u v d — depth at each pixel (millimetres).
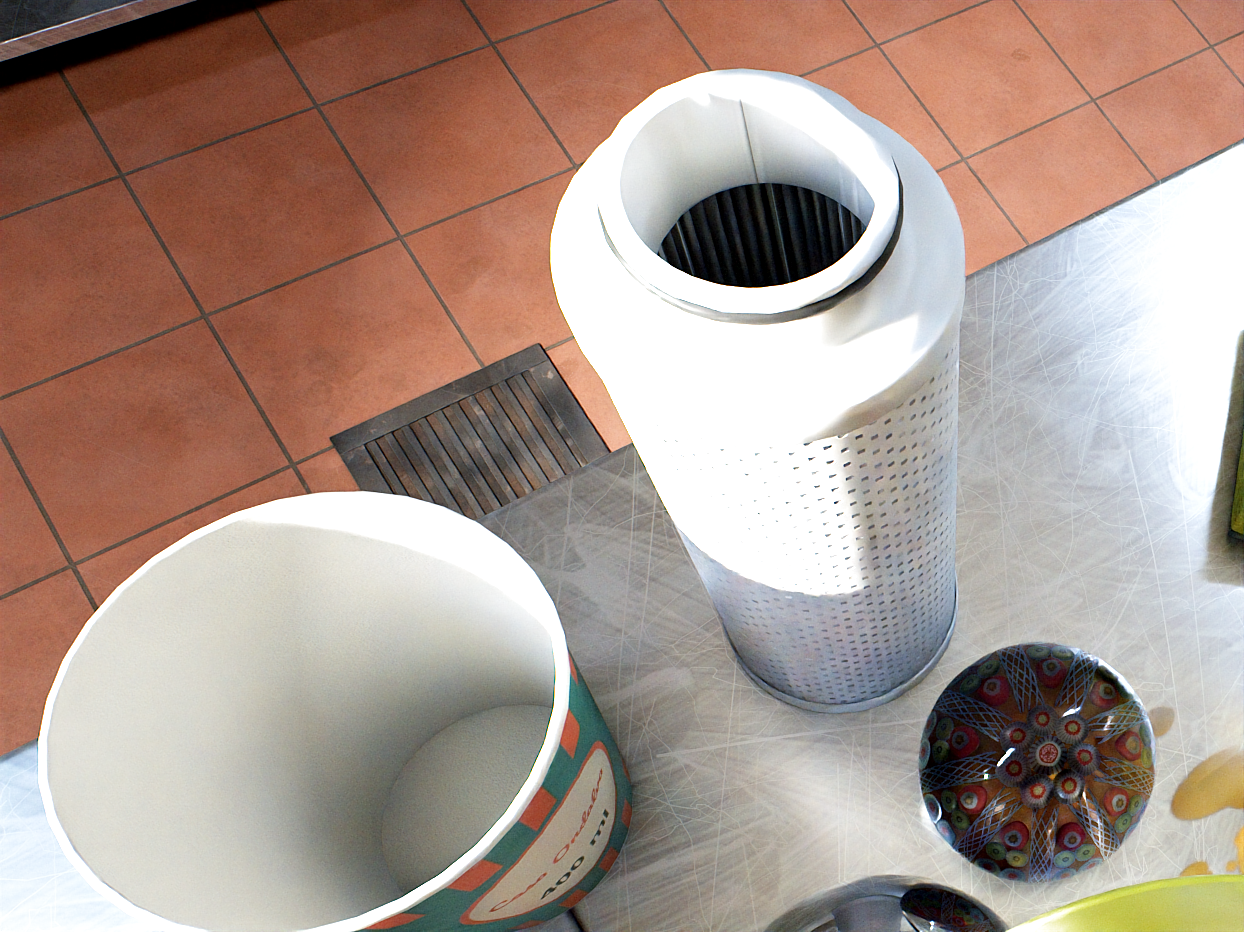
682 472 243
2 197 1309
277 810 301
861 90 1579
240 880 272
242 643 280
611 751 328
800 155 236
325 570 281
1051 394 445
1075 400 446
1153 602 424
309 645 297
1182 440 449
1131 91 1667
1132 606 422
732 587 301
